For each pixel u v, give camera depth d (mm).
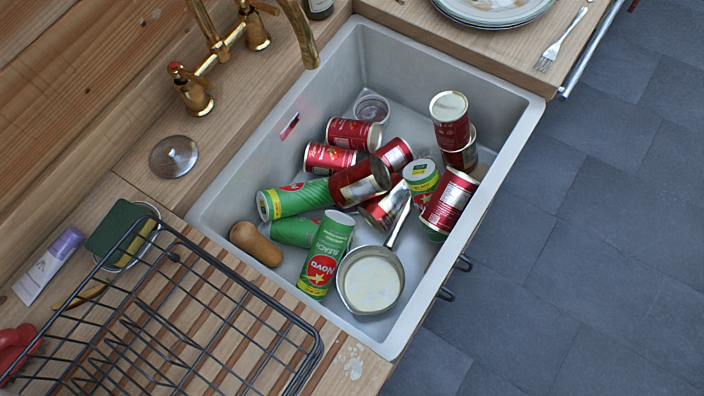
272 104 896
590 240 1637
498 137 1027
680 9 2008
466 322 1559
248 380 673
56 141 733
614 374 1462
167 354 692
